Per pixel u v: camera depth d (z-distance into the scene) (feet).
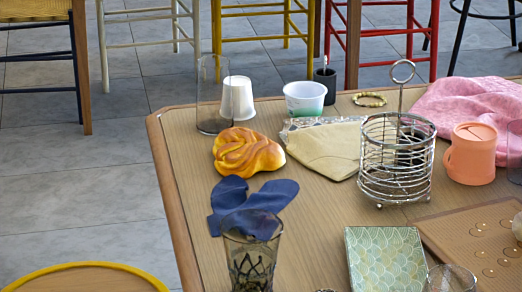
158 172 6.059
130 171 11.224
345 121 6.448
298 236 5.342
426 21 15.786
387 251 5.163
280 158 5.998
